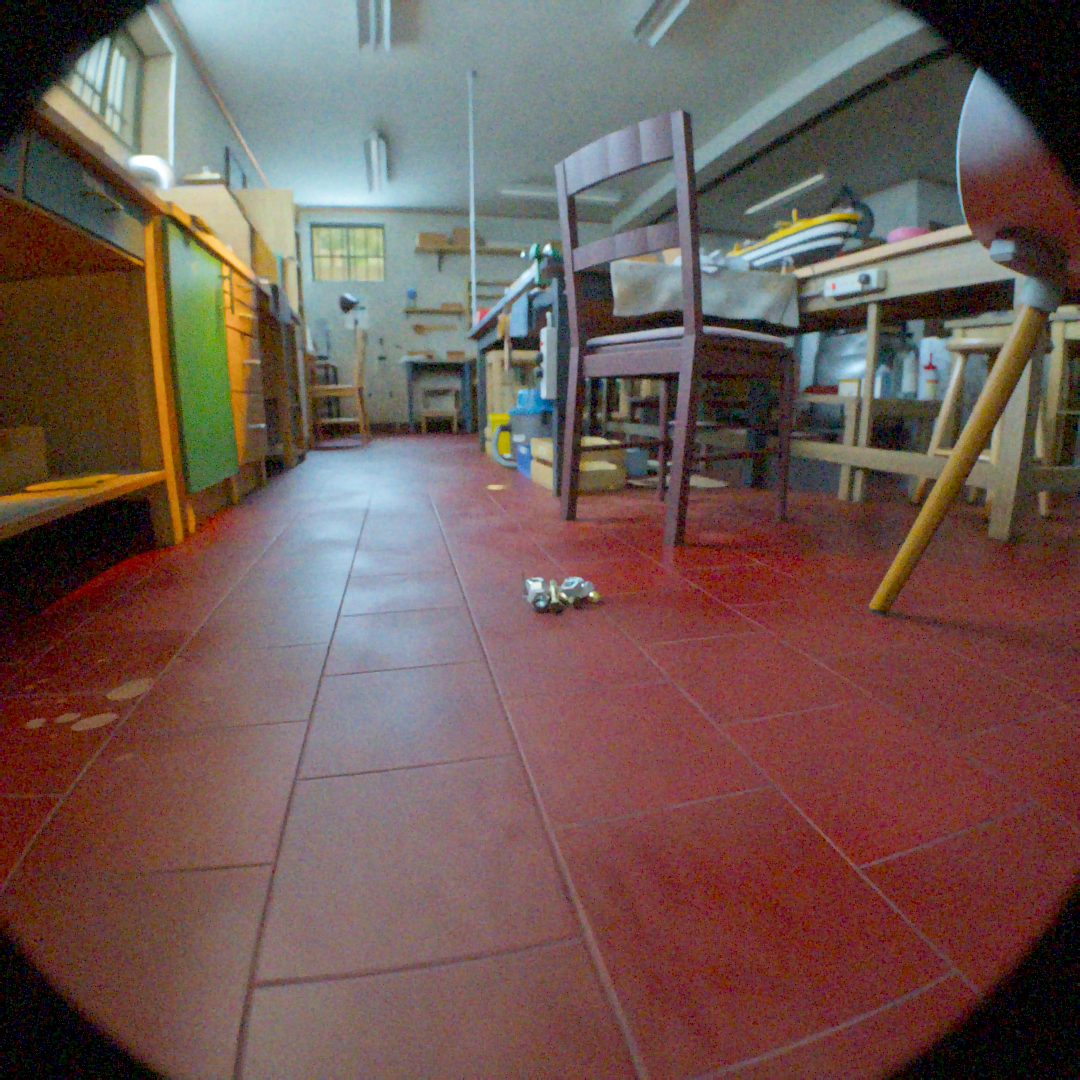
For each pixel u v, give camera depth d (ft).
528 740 1.771
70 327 4.064
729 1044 0.843
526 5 8.505
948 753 1.609
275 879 1.212
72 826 1.316
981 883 1.112
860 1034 0.822
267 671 2.230
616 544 4.196
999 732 1.690
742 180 16.392
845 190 8.493
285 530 4.758
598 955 1.037
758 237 21.928
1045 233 1.771
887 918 1.065
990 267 4.033
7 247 2.860
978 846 1.226
